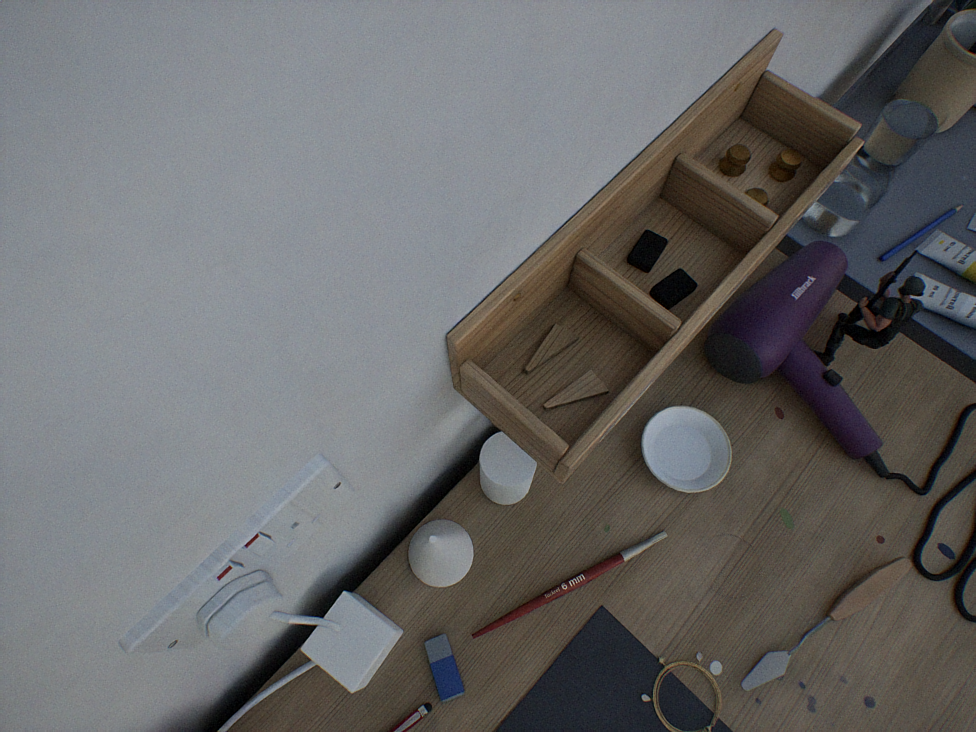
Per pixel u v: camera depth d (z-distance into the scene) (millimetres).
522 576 613
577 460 416
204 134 167
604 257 522
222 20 150
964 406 681
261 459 320
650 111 419
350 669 527
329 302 270
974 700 569
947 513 636
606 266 460
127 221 166
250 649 547
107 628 313
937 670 579
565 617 598
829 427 649
